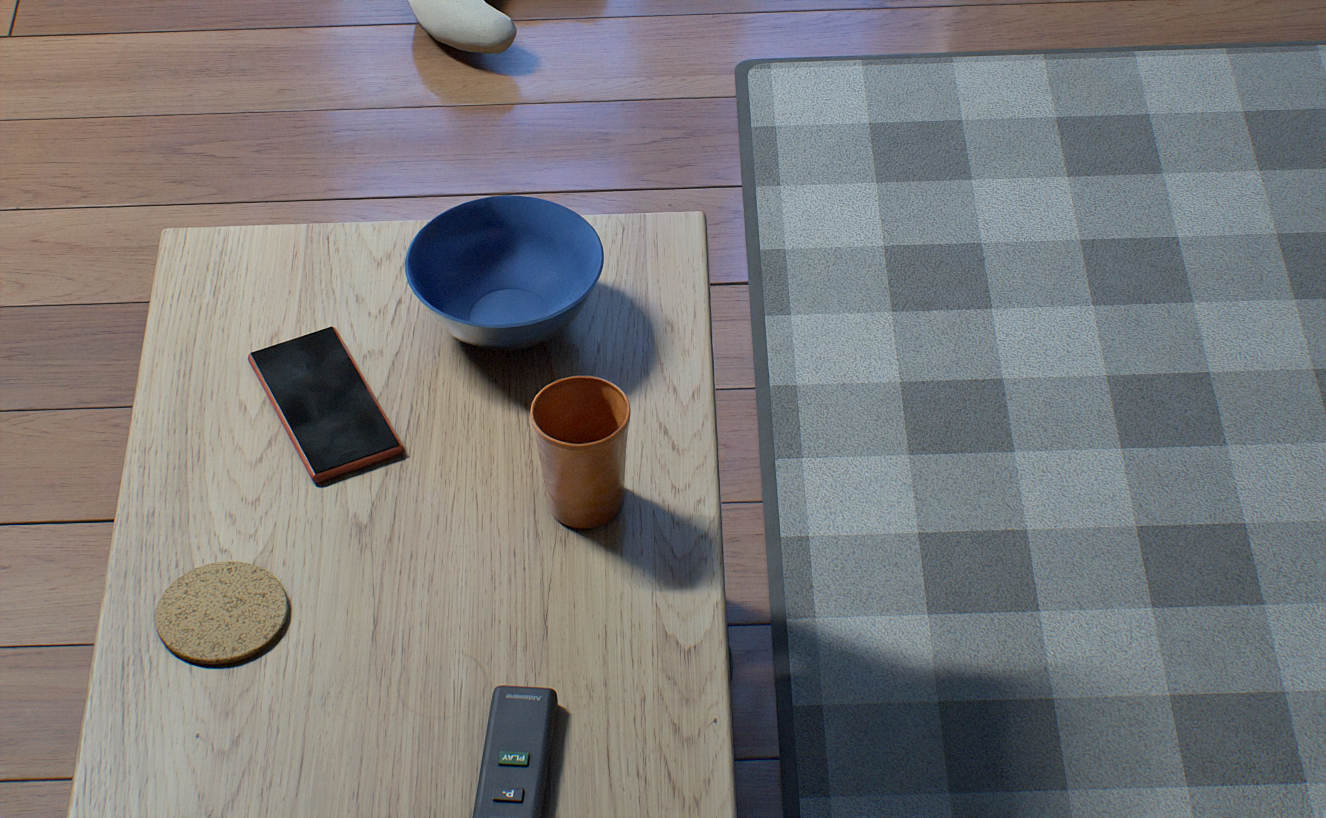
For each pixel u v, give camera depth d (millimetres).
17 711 2597
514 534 2162
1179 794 2479
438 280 2331
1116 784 2489
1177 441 2792
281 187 3130
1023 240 3017
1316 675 2571
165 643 2087
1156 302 2940
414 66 3282
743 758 2531
